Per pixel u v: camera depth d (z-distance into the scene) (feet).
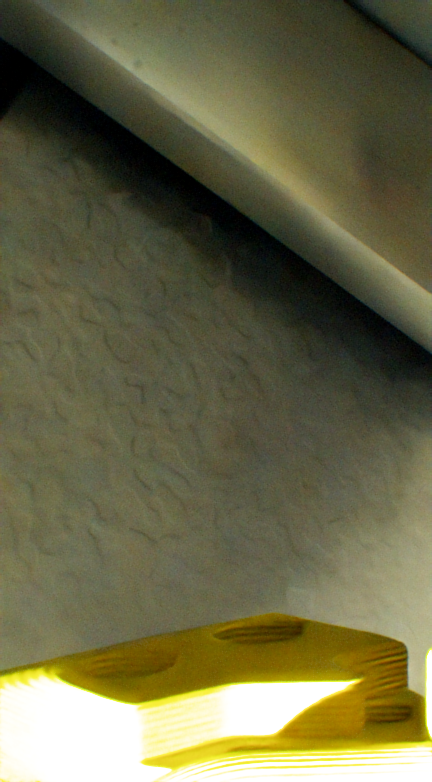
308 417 1.316
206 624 1.218
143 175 1.325
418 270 1.277
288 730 0.284
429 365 1.386
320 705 0.283
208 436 1.271
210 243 1.331
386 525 1.315
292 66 1.291
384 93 1.323
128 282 1.285
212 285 1.318
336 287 1.371
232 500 1.262
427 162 1.318
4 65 1.302
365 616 1.279
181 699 0.277
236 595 1.236
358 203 1.273
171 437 1.257
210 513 1.250
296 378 1.324
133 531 1.217
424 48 1.349
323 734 0.284
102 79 1.241
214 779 0.242
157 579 1.213
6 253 1.247
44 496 1.195
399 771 0.241
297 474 1.294
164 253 1.309
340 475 1.311
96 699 0.279
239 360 1.306
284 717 0.284
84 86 1.257
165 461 1.248
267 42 1.288
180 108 1.234
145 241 1.305
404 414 1.358
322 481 1.302
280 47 1.292
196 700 0.279
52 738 0.292
